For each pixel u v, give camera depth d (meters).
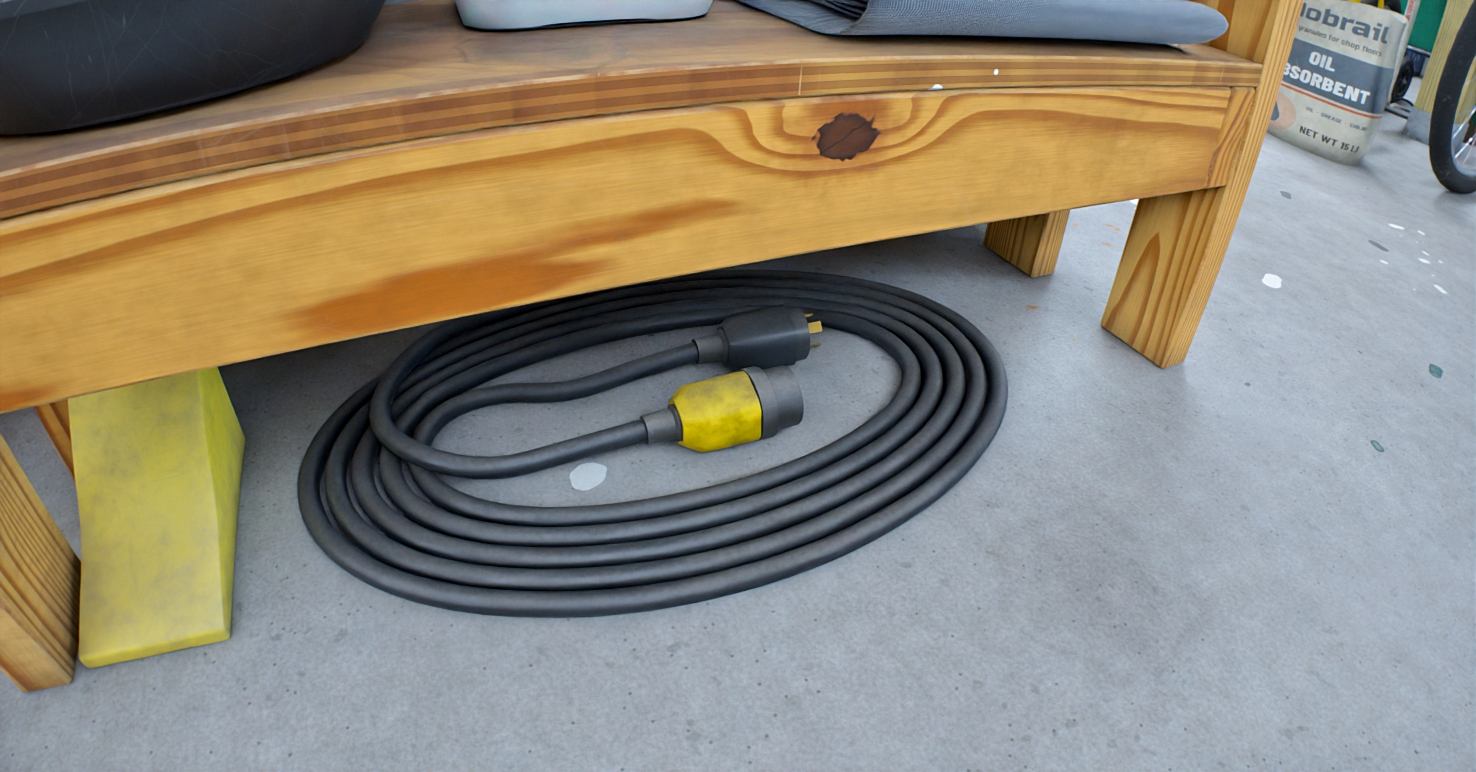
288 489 0.492
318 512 0.458
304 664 0.378
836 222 0.411
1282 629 0.425
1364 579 0.457
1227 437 0.597
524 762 0.348
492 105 0.299
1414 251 1.012
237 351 0.298
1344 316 0.801
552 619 0.426
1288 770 0.340
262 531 0.456
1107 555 0.485
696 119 0.344
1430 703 0.364
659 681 0.396
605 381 0.594
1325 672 0.393
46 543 0.350
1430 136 1.223
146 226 0.255
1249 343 0.732
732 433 0.538
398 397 0.566
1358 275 0.908
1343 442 0.593
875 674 0.406
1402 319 0.806
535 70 0.316
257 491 0.487
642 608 0.428
